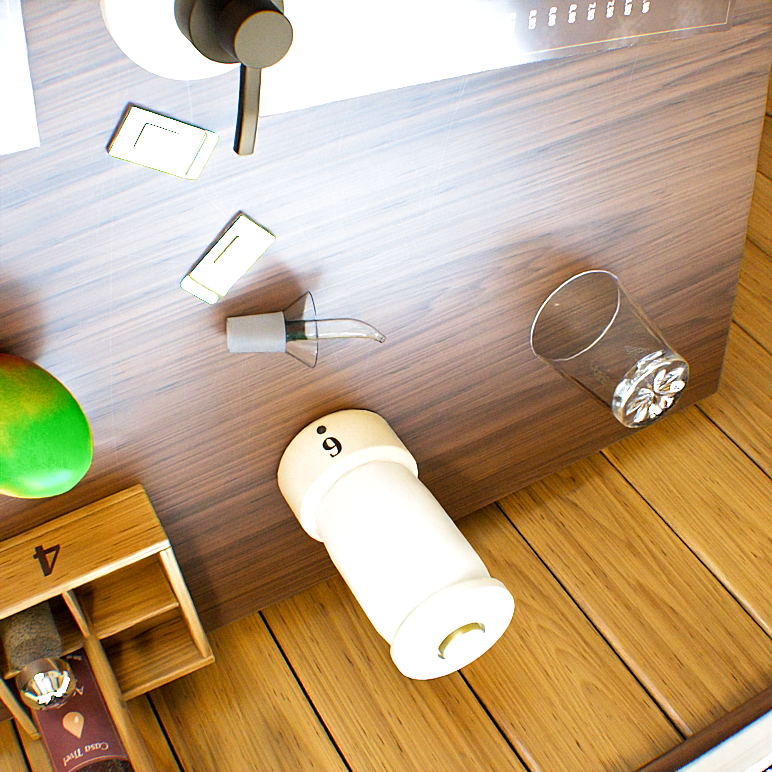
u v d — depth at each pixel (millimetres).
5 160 452
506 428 762
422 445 727
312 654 788
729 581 808
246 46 288
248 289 570
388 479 626
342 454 634
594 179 648
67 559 578
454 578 573
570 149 622
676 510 863
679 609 792
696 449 909
